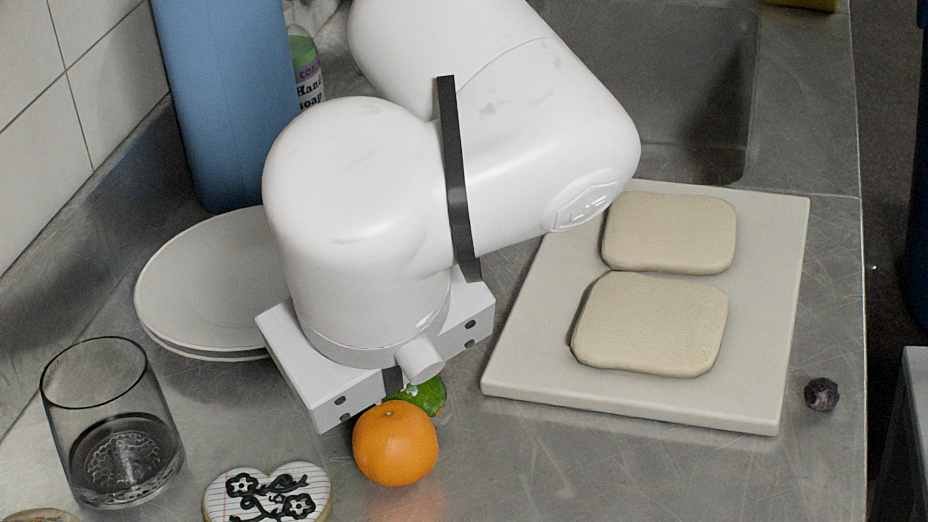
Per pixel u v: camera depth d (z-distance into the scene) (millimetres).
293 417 895
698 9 1406
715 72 1451
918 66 3102
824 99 1186
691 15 1414
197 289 1016
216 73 1035
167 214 1139
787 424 824
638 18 1439
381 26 492
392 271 468
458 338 610
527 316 932
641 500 786
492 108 464
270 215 463
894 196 2611
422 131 465
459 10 479
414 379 546
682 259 948
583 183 467
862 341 883
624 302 913
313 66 1195
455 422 870
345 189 453
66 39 963
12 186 915
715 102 1476
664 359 855
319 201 452
